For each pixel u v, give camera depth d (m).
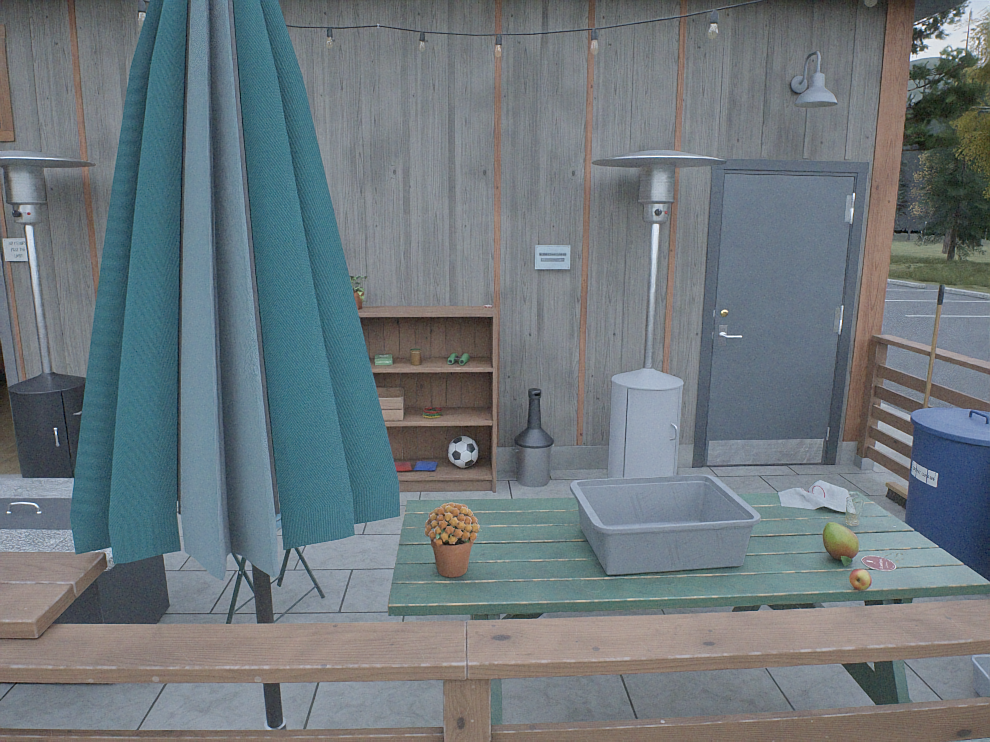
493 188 4.543
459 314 4.297
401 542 2.237
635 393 4.193
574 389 4.869
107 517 1.493
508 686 2.642
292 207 1.472
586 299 4.728
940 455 3.281
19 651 1.206
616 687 2.635
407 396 4.770
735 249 4.702
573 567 2.079
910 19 4.419
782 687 2.620
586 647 1.250
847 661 1.244
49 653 1.204
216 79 1.396
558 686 2.642
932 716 1.363
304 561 3.247
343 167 4.467
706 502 2.353
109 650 1.220
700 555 2.037
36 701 2.492
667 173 4.004
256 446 1.379
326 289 1.560
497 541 2.249
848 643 1.251
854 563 2.089
